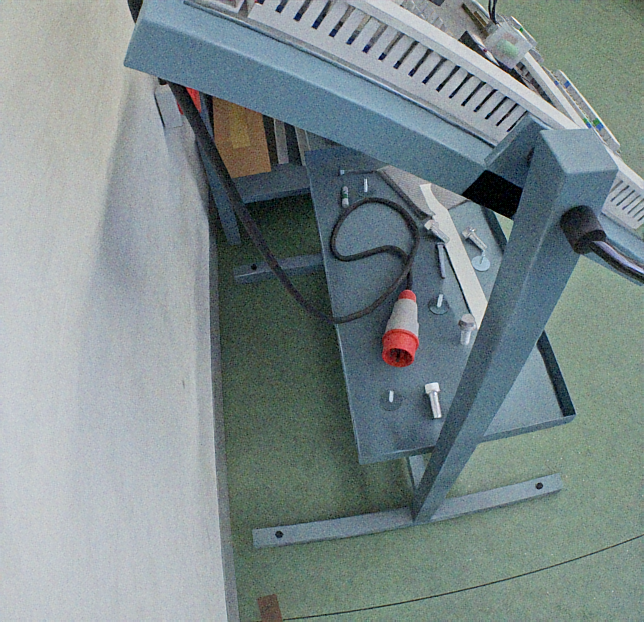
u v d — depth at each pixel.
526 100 0.352
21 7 0.453
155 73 0.261
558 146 0.288
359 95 0.302
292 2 0.280
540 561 1.044
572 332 1.366
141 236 0.856
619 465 1.143
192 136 1.466
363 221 1.080
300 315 1.470
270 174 1.533
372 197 1.100
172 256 1.057
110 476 0.574
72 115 0.600
